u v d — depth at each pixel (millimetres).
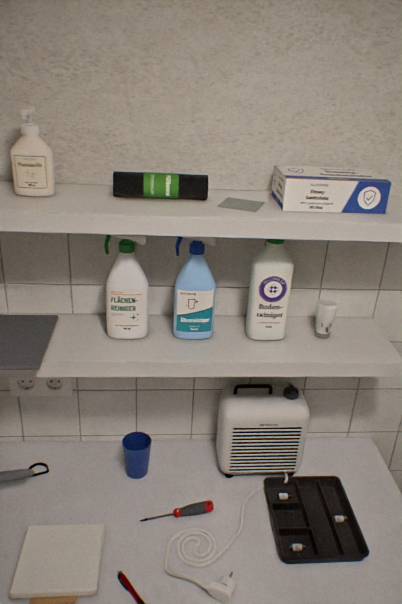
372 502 1334
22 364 1071
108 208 1007
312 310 1356
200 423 1485
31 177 1027
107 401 1425
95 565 1103
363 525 1267
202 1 1030
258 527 1244
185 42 1059
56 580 1067
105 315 1298
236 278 1298
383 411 1524
